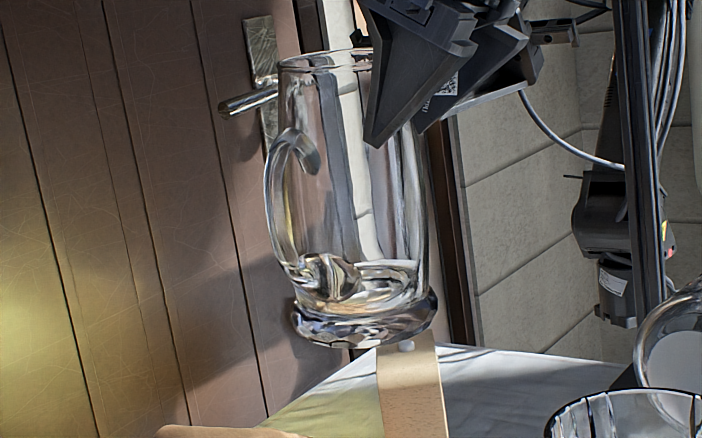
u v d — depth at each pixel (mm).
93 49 827
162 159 893
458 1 469
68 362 818
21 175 775
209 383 952
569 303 1585
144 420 887
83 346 827
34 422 793
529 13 1436
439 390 665
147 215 879
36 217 788
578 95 1583
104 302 846
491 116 1356
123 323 863
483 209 1348
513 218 1419
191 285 928
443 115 605
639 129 714
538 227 1485
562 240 1555
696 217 1522
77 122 816
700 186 1383
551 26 622
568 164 1562
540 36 623
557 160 1530
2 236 764
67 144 809
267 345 1017
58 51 799
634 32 695
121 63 848
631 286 904
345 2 1083
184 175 915
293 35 1032
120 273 859
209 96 934
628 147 723
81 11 815
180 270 916
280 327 1033
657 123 845
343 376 906
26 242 781
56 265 805
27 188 780
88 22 822
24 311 782
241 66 971
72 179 814
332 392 874
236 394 983
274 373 1028
